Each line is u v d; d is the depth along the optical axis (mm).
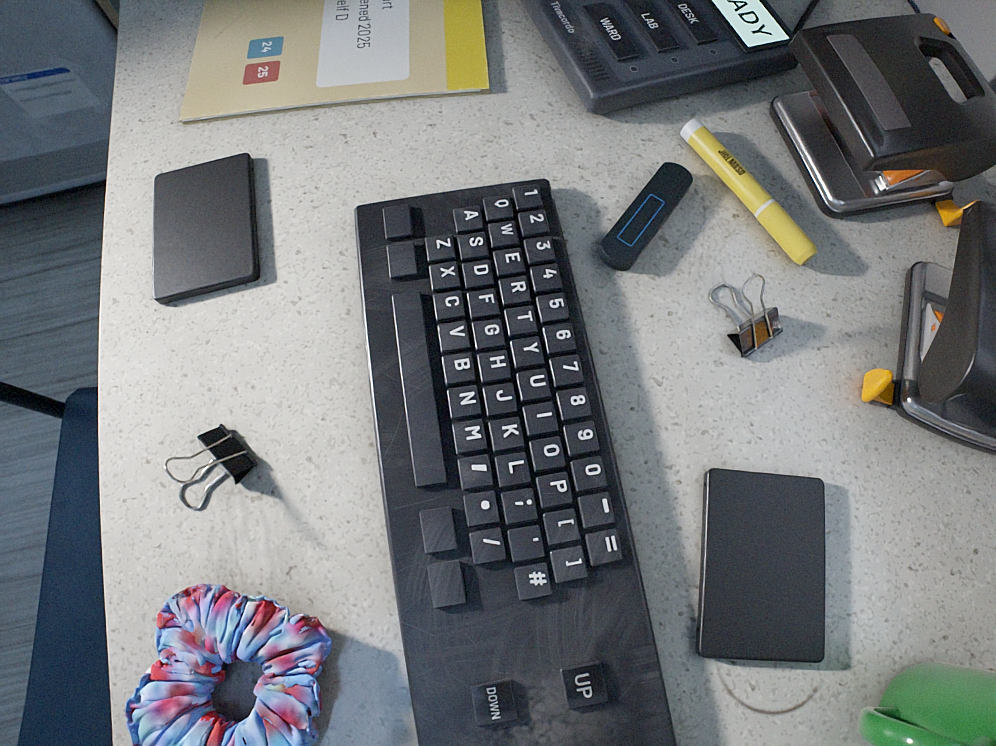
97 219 1206
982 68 411
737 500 304
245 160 366
